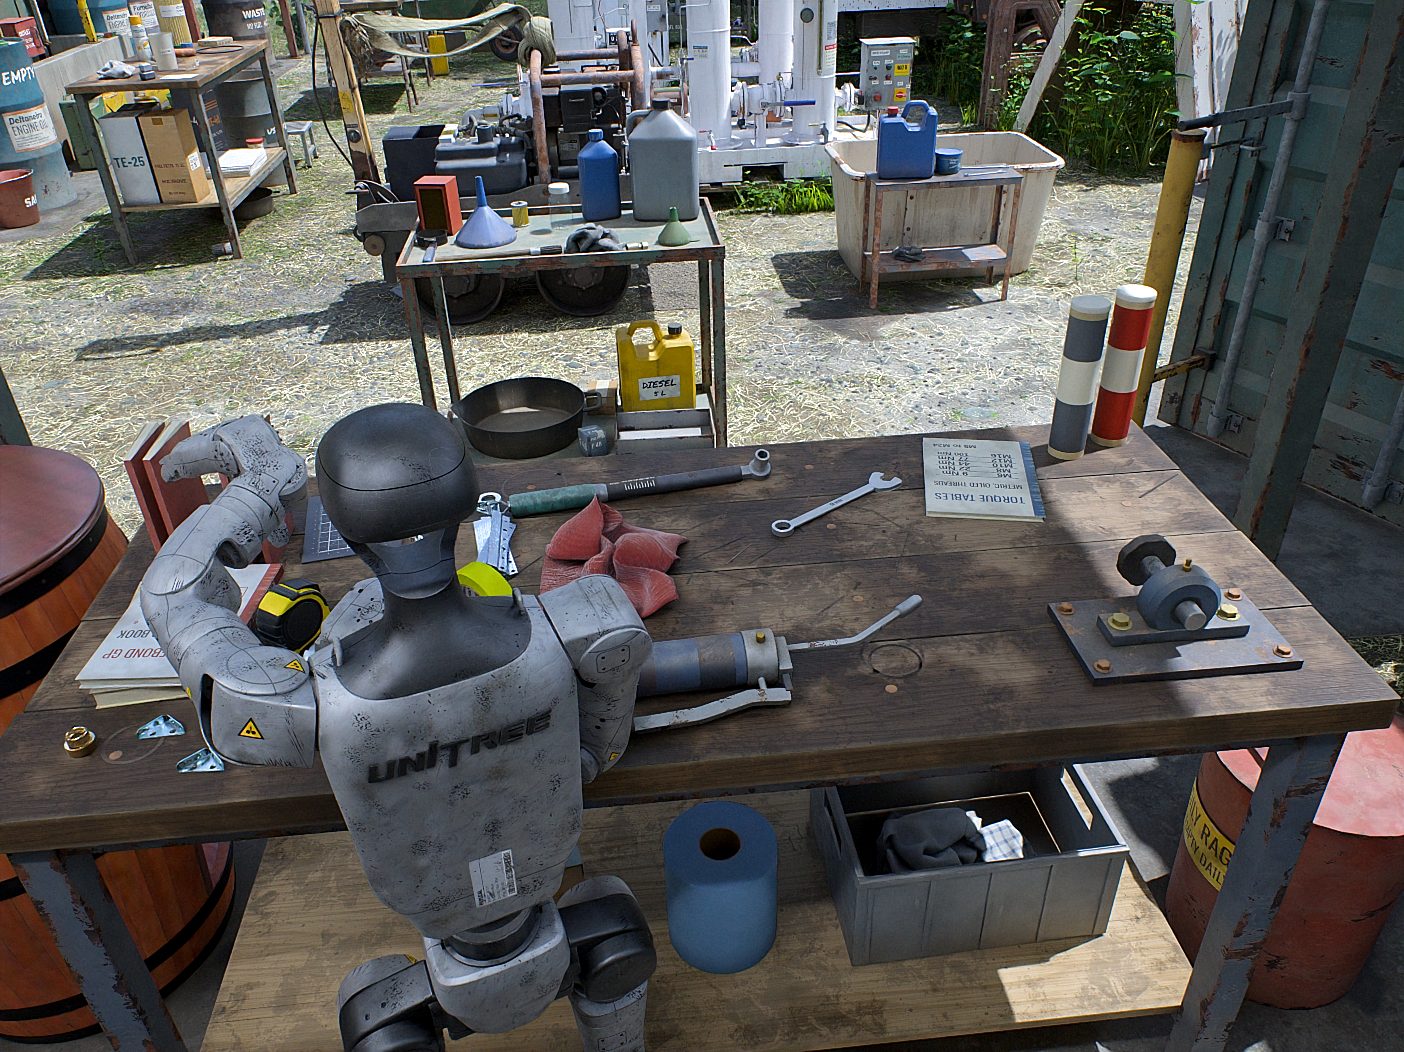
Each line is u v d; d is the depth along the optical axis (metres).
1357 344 2.902
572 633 0.877
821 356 4.110
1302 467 2.229
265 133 6.434
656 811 1.886
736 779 1.121
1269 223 2.939
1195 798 1.770
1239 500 2.346
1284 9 2.796
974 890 1.546
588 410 3.068
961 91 7.892
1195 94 5.847
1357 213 1.943
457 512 0.746
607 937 1.105
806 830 1.838
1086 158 6.525
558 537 1.390
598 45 7.081
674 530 1.478
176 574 0.927
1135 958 1.608
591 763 1.030
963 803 1.872
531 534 1.481
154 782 1.100
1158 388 3.765
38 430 3.782
